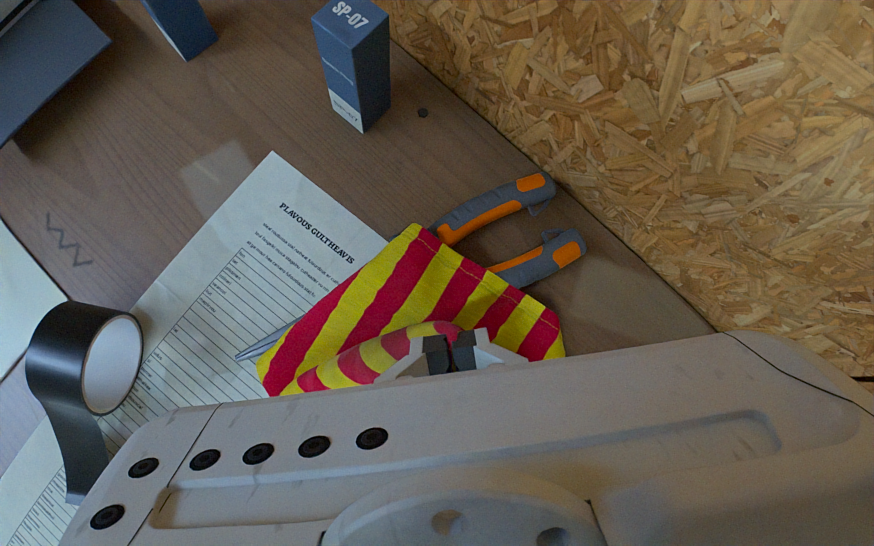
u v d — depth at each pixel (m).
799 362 0.108
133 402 0.286
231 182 0.316
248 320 0.300
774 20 0.144
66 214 0.304
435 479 0.081
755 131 0.185
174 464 0.117
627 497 0.080
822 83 0.147
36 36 0.294
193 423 0.135
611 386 0.120
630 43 0.199
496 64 0.281
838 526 0.069
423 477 0.082
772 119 0.174
